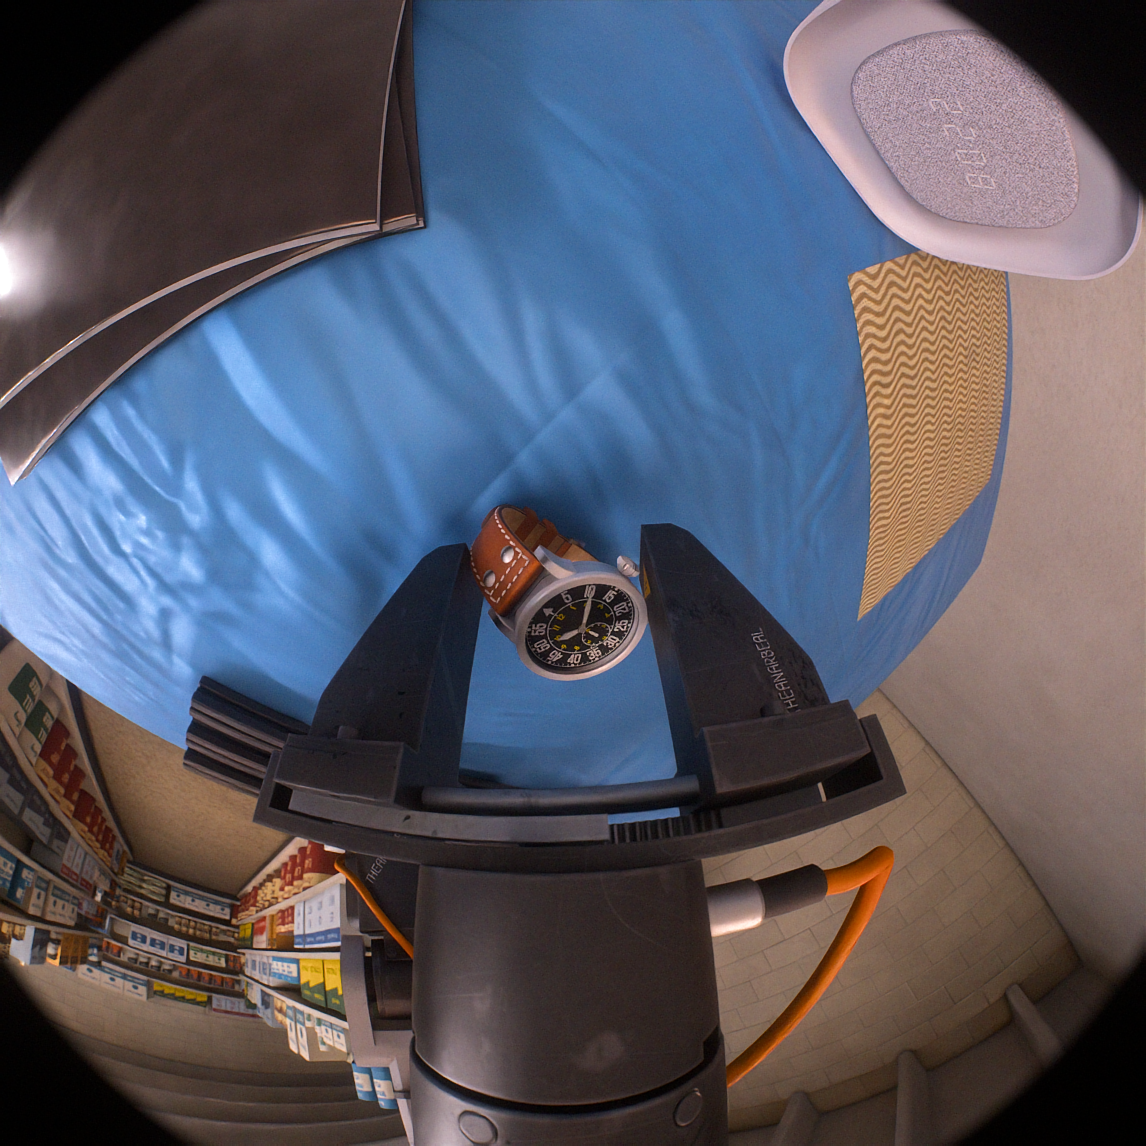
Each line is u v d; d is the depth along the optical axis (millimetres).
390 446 121
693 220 97
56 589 75
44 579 68
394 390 110
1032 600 439
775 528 203
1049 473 275
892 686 1844
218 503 105
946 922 884
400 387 110
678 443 154
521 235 91
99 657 105
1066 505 261
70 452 58
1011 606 525
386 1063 70
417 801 64
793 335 135
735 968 1611
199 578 116
